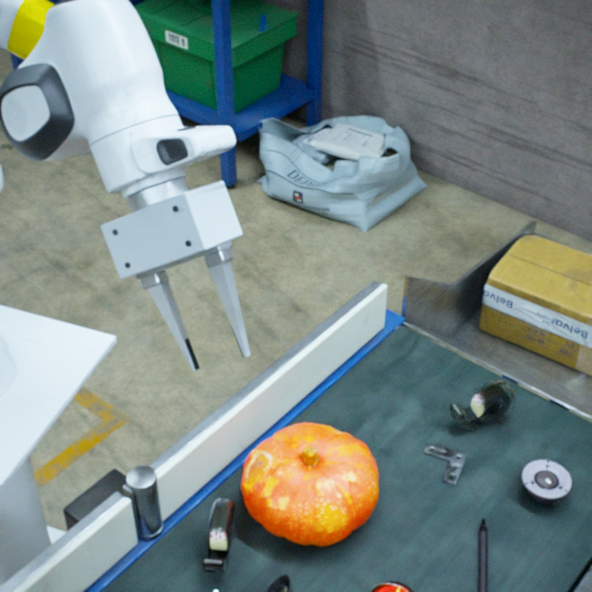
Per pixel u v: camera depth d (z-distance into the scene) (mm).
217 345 2795
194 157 866
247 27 3322
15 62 3869
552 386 1785
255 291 2983
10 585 1145
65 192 3386
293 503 1255
